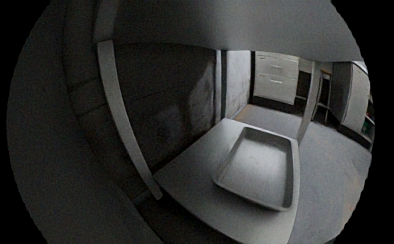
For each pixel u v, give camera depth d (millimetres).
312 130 623
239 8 80
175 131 426
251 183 246
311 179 291
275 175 246
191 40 265
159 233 254
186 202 229
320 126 642
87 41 125
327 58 97
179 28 163
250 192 224
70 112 118
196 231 262
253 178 259
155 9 82
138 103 282
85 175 89
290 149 286
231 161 328
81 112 168
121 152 274
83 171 89
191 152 389
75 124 131
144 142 330
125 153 285
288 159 269
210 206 214
